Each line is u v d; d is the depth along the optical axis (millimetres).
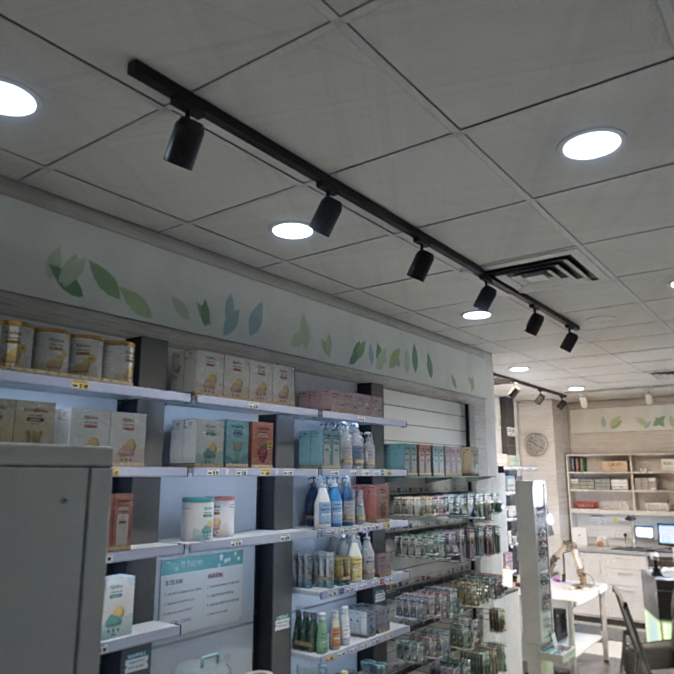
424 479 4377
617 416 9059
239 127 1923
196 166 2216
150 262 2760
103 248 2580
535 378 7128
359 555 3313
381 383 4139
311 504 3278
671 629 5160
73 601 706
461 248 3020
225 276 3113
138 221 2700
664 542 8267
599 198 2471
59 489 708
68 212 2480
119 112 1885
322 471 3105
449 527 4506
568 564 8531
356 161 2181
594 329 4727
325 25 1516
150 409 2528
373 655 3525
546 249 3032
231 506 2714
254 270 3294
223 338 3054
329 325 3749
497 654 4470
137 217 2658
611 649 7033
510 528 8397
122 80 1733
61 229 2441
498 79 1728
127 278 2656
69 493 717
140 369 2512
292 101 1830
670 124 1948
